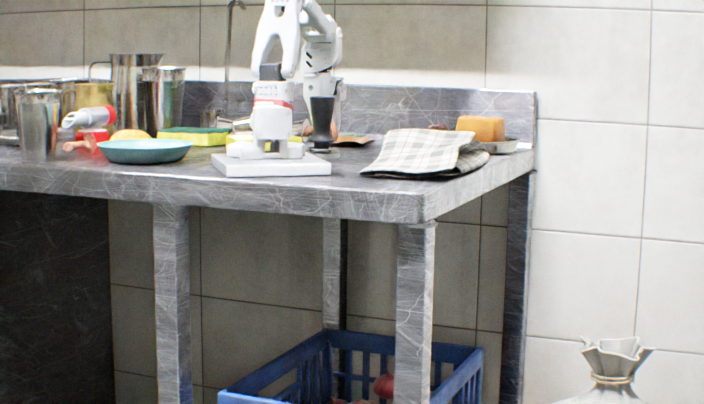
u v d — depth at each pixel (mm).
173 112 1830
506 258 1826
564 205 1818
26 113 1494
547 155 1817
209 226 2112
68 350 2093
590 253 1813
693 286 1747
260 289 2087
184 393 1446
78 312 2119
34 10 2211
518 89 1819
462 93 1834
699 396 1770
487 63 1834
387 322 1988
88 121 1655
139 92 1926
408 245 1263
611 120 1762
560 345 1860
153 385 2232
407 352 1286
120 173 1391
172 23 2075
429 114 1864
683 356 1772
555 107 1798
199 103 2048
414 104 1872
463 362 1655
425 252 1257
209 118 1933
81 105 1759
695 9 1673
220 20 2030
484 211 1879
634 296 1792
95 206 2150
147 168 1427
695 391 1772
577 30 1761
